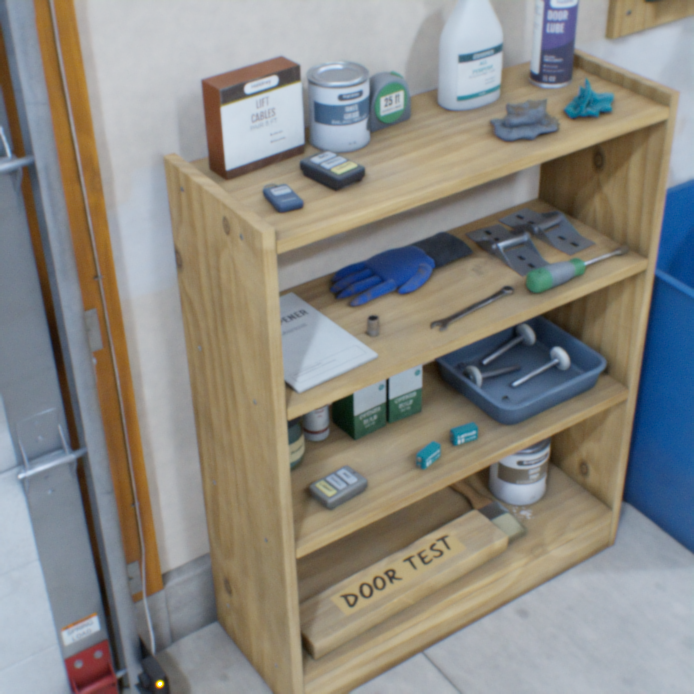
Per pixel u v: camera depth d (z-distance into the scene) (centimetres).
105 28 153.5
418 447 195.1
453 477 189.8
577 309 211.6
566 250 194.5
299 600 205.8
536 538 217.0
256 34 166.6
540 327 217.1
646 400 220.8
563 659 206.7
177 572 206.3
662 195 186.3
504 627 212.9
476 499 223.8
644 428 224.5
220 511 193.0
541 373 210.5
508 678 203.5
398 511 223.7
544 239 196.8
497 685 202.4
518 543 216.0
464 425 195.4
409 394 199.3
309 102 165.9
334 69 166.9
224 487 187.5
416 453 193.8
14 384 160.1
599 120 174.0
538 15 179.3
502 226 201.5
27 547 174.8
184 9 158.5
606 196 195.5
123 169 164.6
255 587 191.1
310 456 193.8
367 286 184.7
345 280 185.5
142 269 174.2
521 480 220.9
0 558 172.9
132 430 182.3
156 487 195.9
